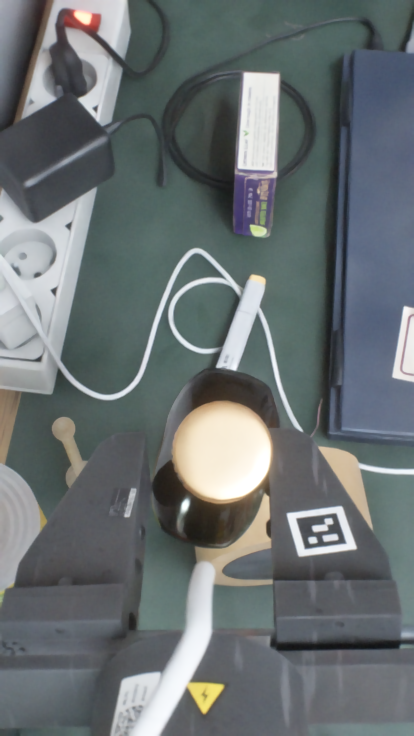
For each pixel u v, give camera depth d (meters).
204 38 0.779
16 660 0.262
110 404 0.641
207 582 0.180
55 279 0.637
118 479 0.317
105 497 0.310
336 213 0.696
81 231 0.678
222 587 0.588
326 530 0.294
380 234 0.670
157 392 0.645
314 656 0.258
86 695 0.265
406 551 0.597
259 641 0.264
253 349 0.658
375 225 0.673
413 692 0.261
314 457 0.320
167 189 0.715
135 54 0.773
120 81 0.761
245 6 0.794
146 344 0.660
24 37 0.823
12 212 0.660
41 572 0.287
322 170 0.722
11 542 0.499
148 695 0.235
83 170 0.636
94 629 0.266
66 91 0.712
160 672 0.240
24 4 0.812
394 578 0.590
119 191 0.715
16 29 0.797
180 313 0.670
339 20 0.783
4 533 0.501
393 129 0.709
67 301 0.658
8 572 0.492
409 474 0.618
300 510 0.301
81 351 0.658
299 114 0.745
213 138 0.736
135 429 0.633
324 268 0.685
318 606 0.263
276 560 0.285
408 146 0.702
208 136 0.736
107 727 0.238
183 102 0.746
